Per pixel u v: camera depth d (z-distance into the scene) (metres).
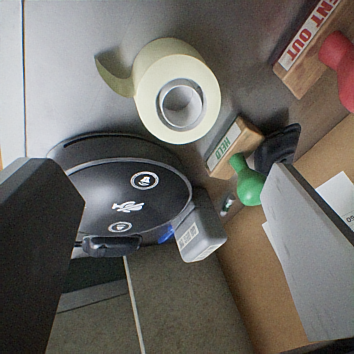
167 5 0.086
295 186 0.058
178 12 0.090
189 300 0.317
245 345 0.336
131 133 0.131
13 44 0.077
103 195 0.138
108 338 0.280
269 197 0.075
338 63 0.107
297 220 0.057
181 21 0.093
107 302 0.304
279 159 0.195
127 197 0.151
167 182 0.155
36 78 0.090
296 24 0.115
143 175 0.137
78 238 0.220
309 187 0.059
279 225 0.068
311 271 0.052
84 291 0.293
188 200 0.194
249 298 0.346
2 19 0.071
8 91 0.088
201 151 0.177
